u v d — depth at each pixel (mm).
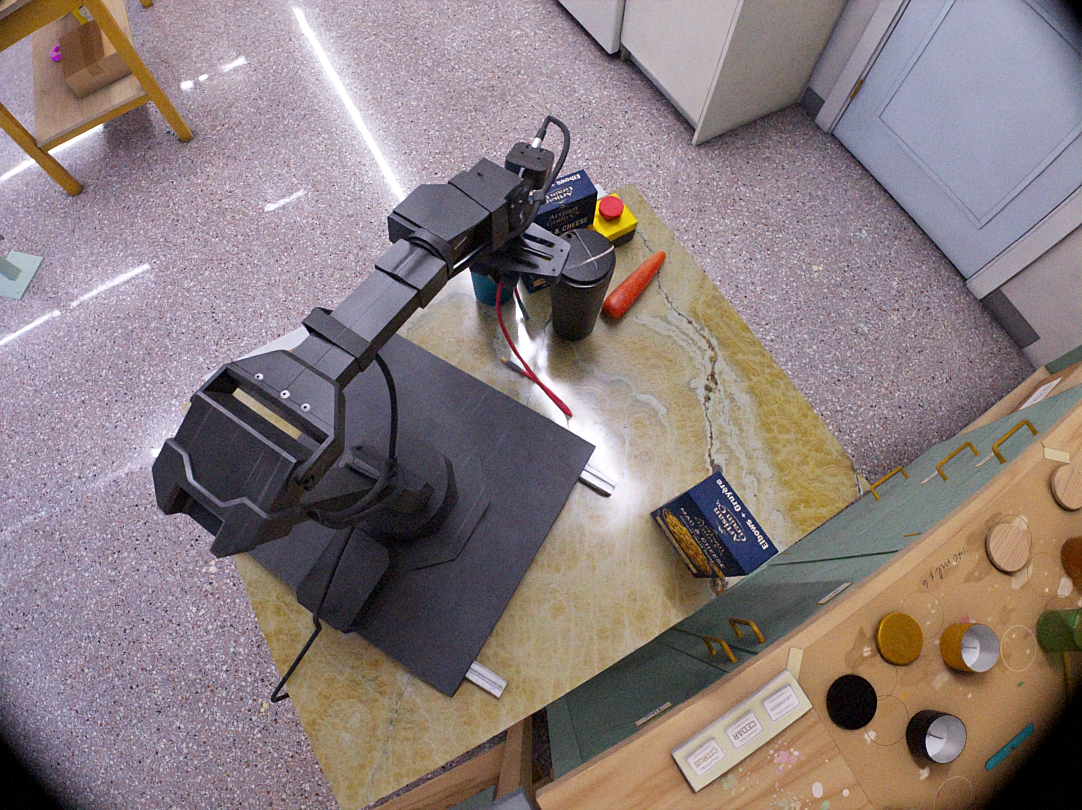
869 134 2054
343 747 679
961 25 1520
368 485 563
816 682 743
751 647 878
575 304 753
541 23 2504
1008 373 1812
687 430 832
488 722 690
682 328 896
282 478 344
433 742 681
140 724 1452
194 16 2623
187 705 1477
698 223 2063
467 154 2208
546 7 2549
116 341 1926
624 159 2184
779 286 1956
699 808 688
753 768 705
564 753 869
